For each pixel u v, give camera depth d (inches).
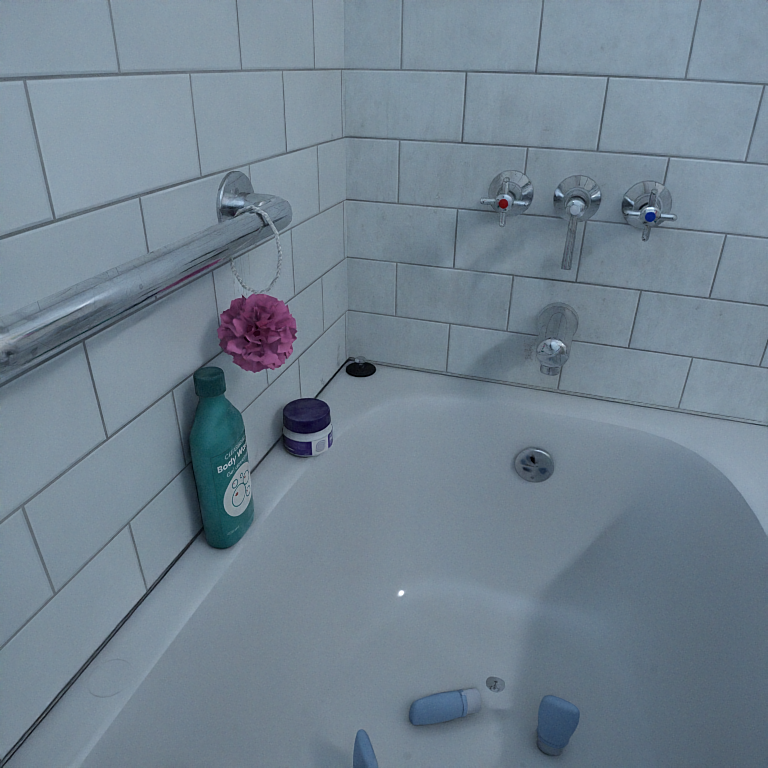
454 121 35.35
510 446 40.49
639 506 38.44
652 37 30.35
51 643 20.14
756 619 28.18
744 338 35.74
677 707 33.47
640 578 38.89
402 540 43.19
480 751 33.81
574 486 40.00
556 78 32.64
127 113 19.69
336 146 36.74
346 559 39.40
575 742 34.20
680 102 31.29
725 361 36.72
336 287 40.61
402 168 37.59
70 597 20.74
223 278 27.08
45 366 18.20
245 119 26.59
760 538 29.35
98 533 21.69
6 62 15.17
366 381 42.18
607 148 33.45
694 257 34.59
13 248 16.42
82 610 21.44
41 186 16.95
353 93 36.40
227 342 25.08
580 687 37.25
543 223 36.44
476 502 42.52
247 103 26.52
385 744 34.12
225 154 25.58
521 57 32.70
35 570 19.01
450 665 38.74
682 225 34.02
